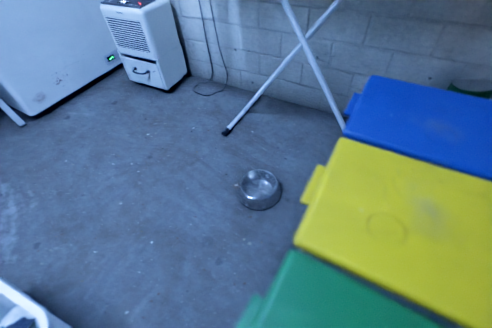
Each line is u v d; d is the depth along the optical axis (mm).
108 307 798
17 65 1303
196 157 1203
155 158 1217
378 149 501
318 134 1251
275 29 1183
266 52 1293
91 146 1306
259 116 1372
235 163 1162
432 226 389
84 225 1000
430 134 518
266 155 1182
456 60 912
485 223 386
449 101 584
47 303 818
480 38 837
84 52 1568
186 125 1363
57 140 1357
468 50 875
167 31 1377
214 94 1539
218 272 849
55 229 997
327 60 1159
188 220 985
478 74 906
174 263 878
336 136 1234
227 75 1515
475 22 816
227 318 758
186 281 836
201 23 1372
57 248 943
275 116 1363
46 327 542
